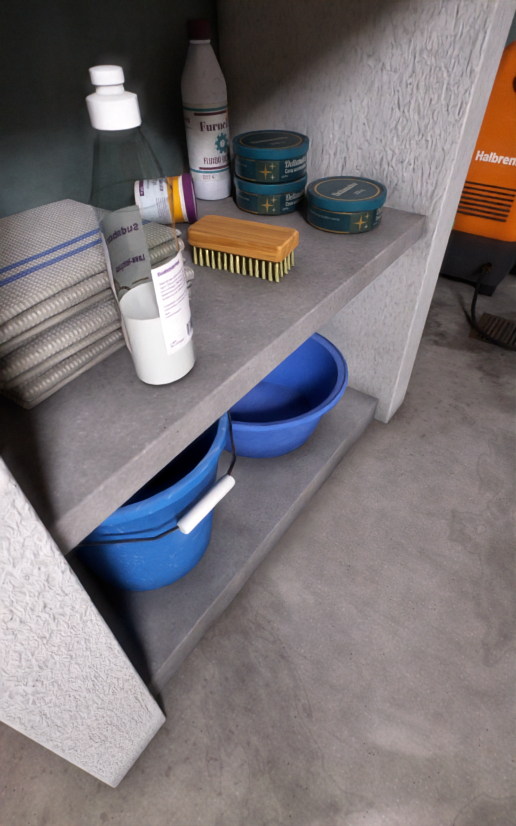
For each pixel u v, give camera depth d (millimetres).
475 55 550
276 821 529
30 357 364
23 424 376
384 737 585
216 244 538
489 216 1275
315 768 563
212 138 676
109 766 506
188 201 626
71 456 351
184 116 673
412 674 636
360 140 679
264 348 448
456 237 1331
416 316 808
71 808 541
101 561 573
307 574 745
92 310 405
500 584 728
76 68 570
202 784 554
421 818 530
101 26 575
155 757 573
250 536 728
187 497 527
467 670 639
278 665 647
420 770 561
